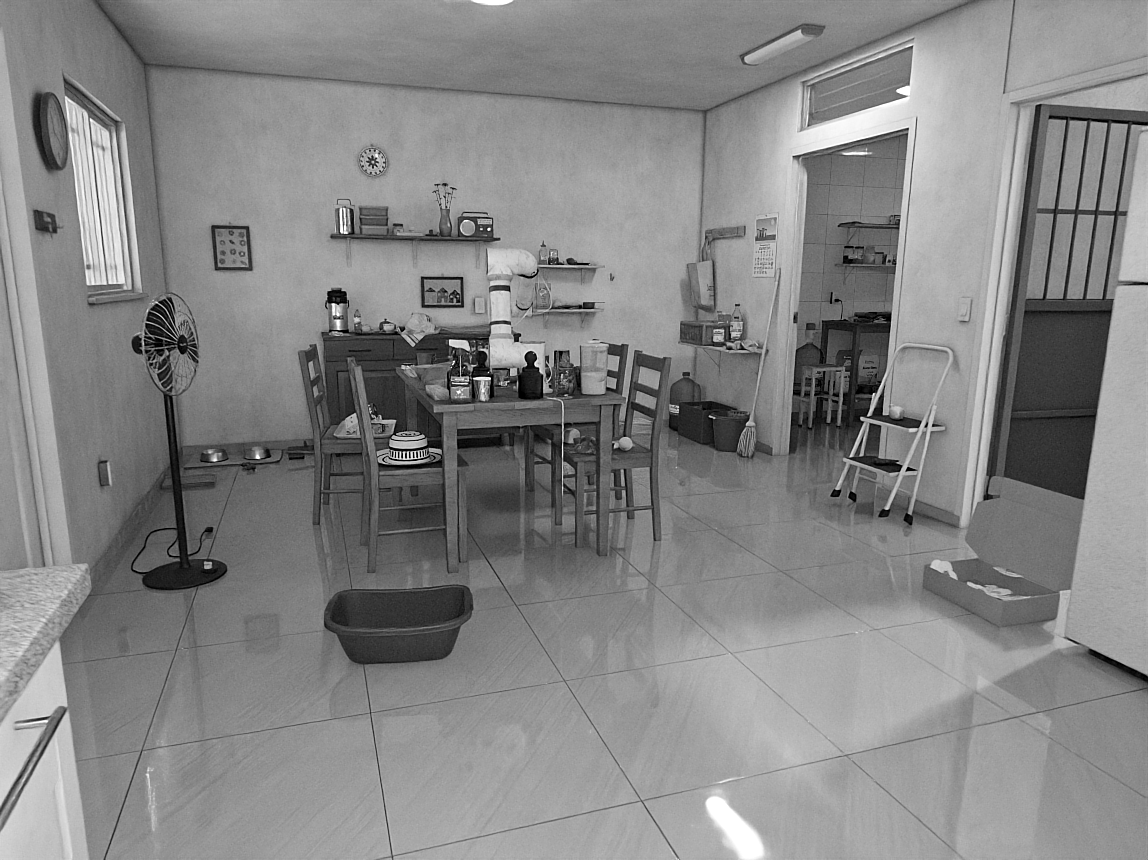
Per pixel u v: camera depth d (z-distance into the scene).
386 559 3.503
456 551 3.330
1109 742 2.153
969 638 2.772
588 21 4.083
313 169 5.412
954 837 1.781
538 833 1.784
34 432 2.787
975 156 3.783
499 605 3.020
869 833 1.792
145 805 1.869
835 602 3.072
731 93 5.647
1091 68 3.216
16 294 2.688
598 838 1.770
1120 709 2.319
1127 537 2.467
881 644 2.721
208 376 5.458
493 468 5.181
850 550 3.663
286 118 5.297
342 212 5.354
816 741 2.147
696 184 6.342
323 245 5.530
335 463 5.288
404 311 5.799
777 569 3.417
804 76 5.011
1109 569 2.529
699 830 1.798
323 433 4.070
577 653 2.640
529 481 4.610
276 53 4.714
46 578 0.941
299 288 5.535
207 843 1.745
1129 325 2.423
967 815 1.854
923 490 4.234
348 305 5.569
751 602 3.067
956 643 2.733
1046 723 2.243
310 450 5.628
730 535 3.864
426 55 4.733
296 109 5.305
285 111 5.286
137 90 4.712
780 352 5.445
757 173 5.588
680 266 6.439
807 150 5.019
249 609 2.969
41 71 2.930
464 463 3.424
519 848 1.737
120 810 1.851
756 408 5.780
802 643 2.724
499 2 3.582
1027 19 3.482
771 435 5.600
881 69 4.973
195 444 5.519
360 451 3.946
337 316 5.460
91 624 2.832
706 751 2.098
